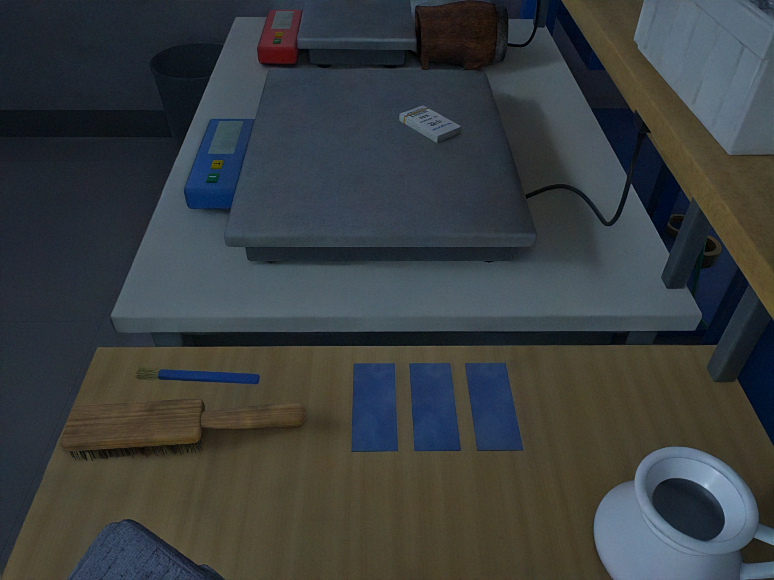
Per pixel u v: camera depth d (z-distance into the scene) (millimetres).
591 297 852
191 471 652
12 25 2426
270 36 1363
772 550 600
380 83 1146
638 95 545
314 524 612
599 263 904
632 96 557
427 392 730
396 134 1012
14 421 1662
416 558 589
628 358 773
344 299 842
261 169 932
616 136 2434
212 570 496
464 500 633
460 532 608
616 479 652
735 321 700
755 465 667
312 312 824
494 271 888
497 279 876
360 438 683
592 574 581
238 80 1319
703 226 794
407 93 1118
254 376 737
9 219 2299
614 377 751
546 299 848
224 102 1247
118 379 739
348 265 893
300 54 1420
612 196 1027
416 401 720
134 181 2490
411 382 740
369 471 655
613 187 1046
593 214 990
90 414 661
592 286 868
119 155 2629
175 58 2415
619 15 662
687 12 501
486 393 730
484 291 858
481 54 1308
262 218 844
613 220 935
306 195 885
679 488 616
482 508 627
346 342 965
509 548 598
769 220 401
